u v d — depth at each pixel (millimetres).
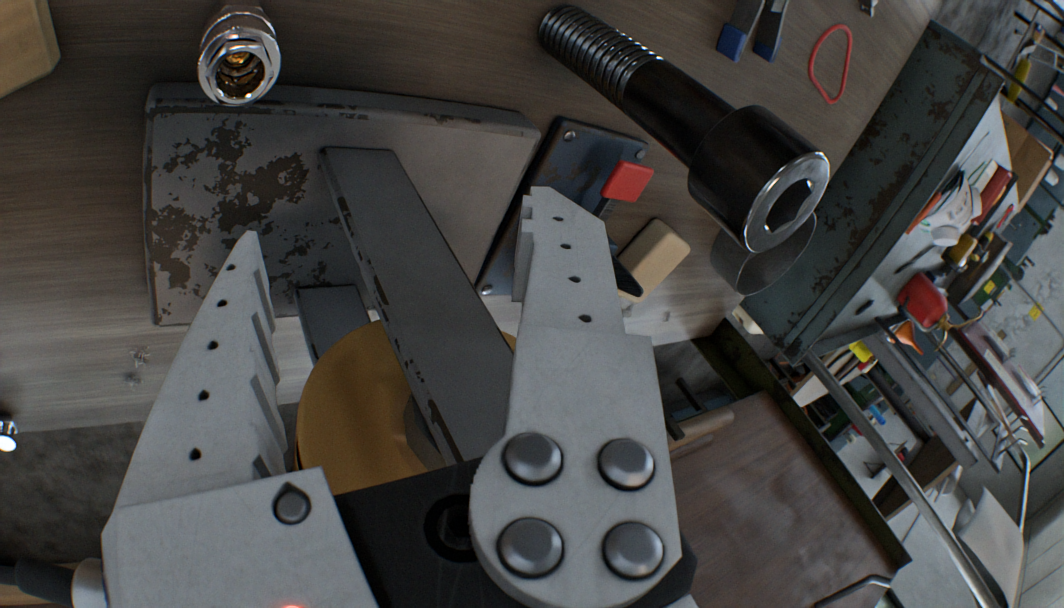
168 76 149
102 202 164
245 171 175
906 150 479
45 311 174
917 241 657
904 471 521
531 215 110
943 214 547
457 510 56
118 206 170
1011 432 733
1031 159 2079
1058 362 4117
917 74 451
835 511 433
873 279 646
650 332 503
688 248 381
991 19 2026
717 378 3624
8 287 153
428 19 190
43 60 103
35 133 126
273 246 206
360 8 173
